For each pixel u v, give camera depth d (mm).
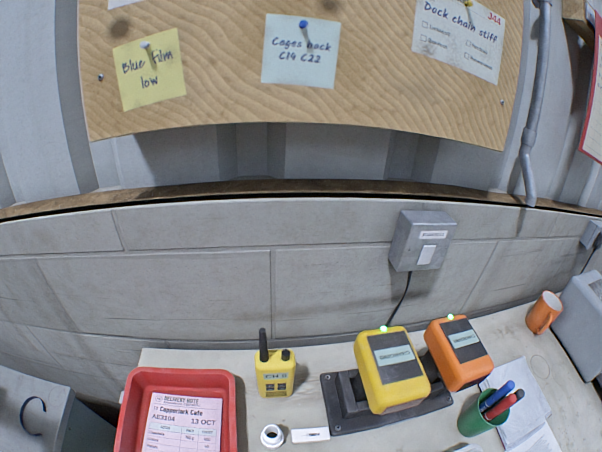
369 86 247
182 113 246
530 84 304
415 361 282
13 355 542
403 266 375
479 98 253
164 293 412
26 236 310
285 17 197
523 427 289
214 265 388
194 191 348
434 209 368
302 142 354
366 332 323
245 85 238
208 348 514
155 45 196
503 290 535
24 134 263
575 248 502
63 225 313
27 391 383
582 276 409
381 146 365
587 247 452
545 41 207
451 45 213
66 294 394
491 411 275
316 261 403
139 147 326
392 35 211
